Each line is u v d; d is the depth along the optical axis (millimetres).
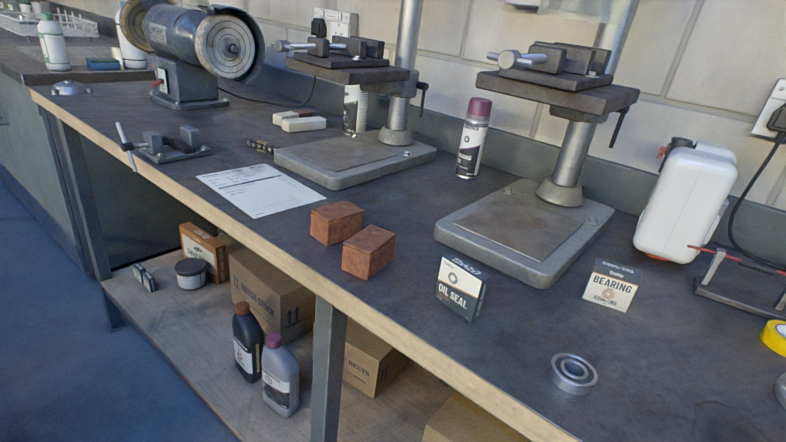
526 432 426
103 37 2242
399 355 1269
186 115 1152
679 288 643
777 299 601
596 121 734
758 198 762
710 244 797
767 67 705
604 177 897
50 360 1486
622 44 691
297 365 1080
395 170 935
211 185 775
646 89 821
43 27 1377
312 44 759
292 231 662
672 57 781
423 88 969
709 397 451
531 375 450
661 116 818
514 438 949
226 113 1214
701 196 623
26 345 1531
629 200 879
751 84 723
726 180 601
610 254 715
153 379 1465
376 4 1157
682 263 672
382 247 574
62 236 1790
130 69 1600
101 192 1675
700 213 630
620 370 472
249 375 1203
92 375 1451
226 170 845
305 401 1186
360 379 1220
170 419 1340
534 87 544
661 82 803
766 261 745
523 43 941
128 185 1743
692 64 765
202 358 1279
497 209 750
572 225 726
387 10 1140
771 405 451
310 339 1400
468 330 503
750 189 765
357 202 784
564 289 604
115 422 1310
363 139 1044
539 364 466
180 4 1687
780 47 688
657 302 602
